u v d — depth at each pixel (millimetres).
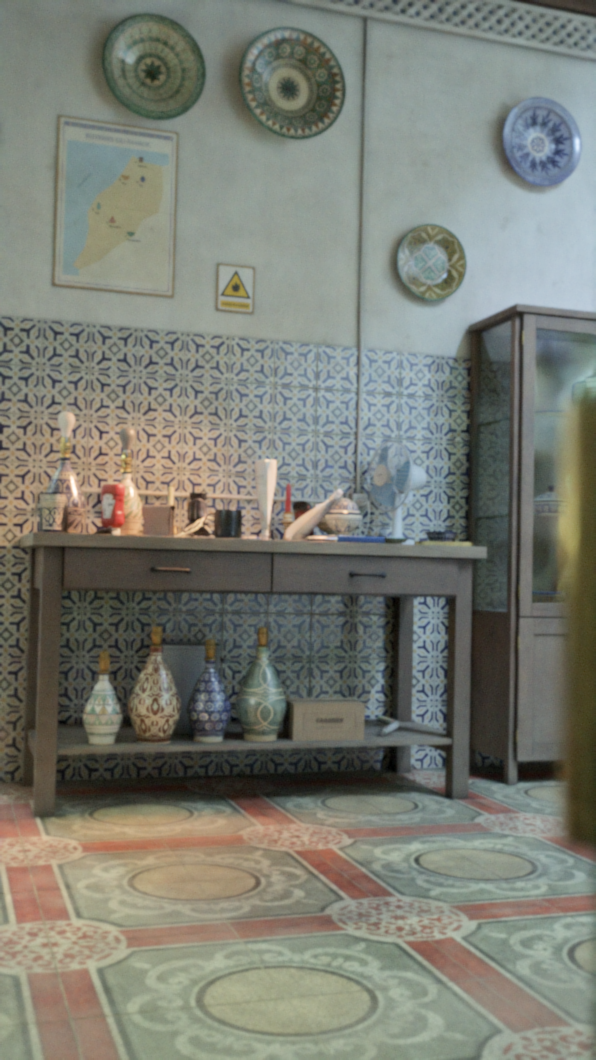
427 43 4366
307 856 2889
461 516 4332
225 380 4058
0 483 3799
